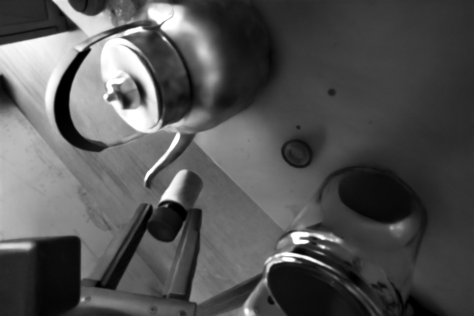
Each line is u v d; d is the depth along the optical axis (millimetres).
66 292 90
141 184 2368
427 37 206
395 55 222
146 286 3066
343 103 264
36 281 80
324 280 182
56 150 3516
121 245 210
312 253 189
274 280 218
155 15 238
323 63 260
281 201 372
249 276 1899
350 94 257
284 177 350
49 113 206
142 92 235
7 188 3190
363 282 173
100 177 2931
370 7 219
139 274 3112
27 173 3359
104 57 250
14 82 3414
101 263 193
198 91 242
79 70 2175
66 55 197
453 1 193
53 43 2262
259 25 267
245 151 373
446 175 236
